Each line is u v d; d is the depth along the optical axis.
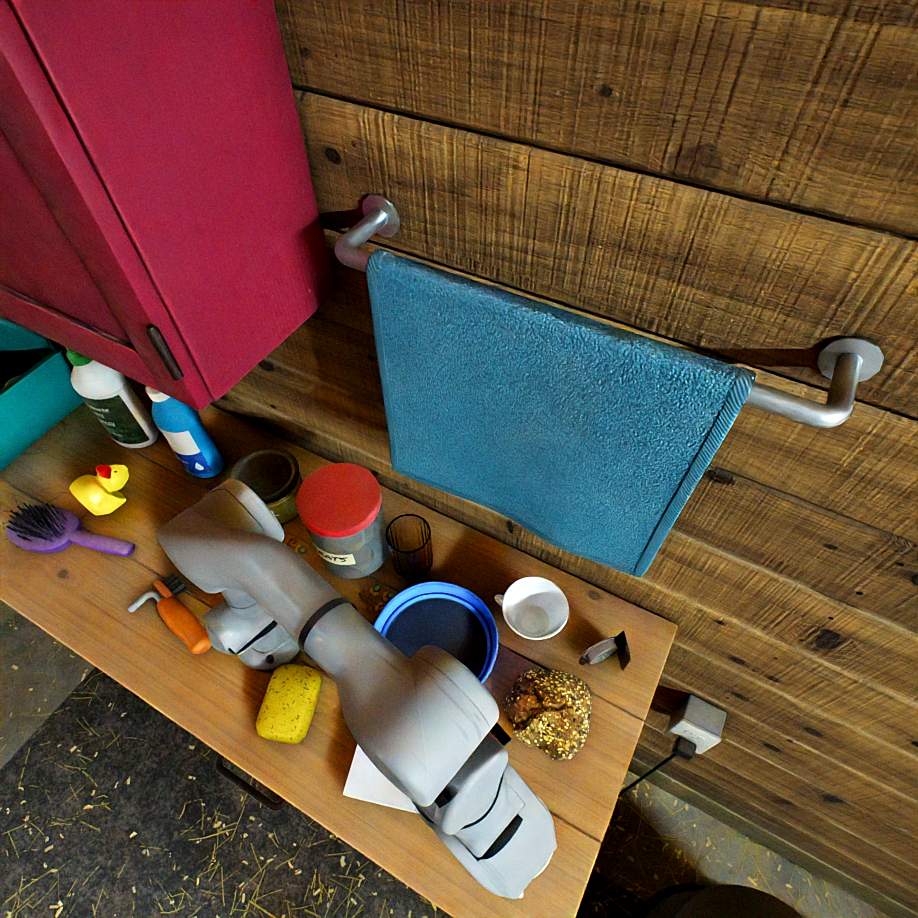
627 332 0.453
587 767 0.749
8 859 1.445
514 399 0.540
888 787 0.918
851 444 0.506
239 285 0.560
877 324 0.425
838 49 0.329
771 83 0.354
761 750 1.045
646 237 0.465
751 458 0.573
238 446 1.075
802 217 0.401
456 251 0.570
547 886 0.675
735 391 0.422
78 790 1.535
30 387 1.029
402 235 0.590
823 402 0.490
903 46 0.315
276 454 0.961
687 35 0.358
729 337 0.491
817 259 0.413
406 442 0.672
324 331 0.780
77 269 0.506
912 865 1.083
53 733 1.621
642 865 1.426
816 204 0.389
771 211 0.408
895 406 0.462
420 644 0.842
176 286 0.498
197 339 0.541
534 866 0.524
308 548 0.945
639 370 0.449
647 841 1.455
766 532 0.639
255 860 1.440
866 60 0.326
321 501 0.818
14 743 1.606
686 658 0.935
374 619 0.872
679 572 0.774
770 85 0.355
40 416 1.070
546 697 0.759
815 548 0.620
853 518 0.564
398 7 0.431
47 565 0.931
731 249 0.438
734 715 0.998
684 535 0.720
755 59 0.350
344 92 0.505
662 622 0.865
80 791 1.534
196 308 0.526
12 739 1.612
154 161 0.438
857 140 0.354
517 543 0.939
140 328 0.512
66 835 1.475
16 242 0.528
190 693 0.810
